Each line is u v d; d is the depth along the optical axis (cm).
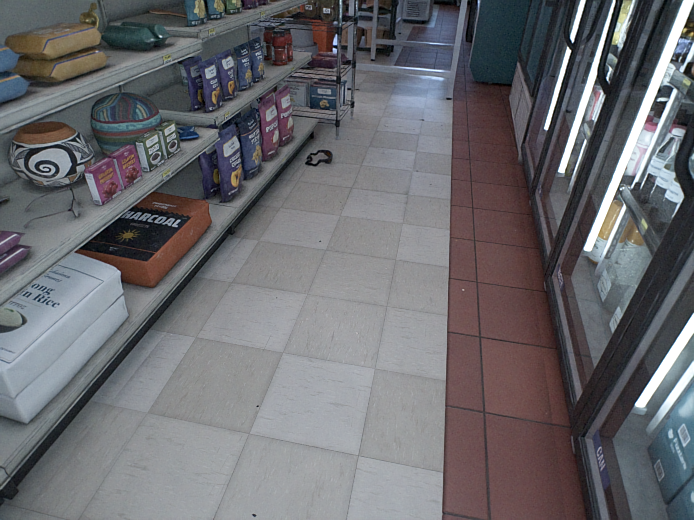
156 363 143.7
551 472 117.5
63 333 111.4
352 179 255.2
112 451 119.1
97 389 133.7
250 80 204.2
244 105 195.2
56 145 126.2
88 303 118.2
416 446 123.4
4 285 96.9
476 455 120.8
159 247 150.1
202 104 179.4
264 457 119.4
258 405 132.2
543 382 141.5
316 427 127.1
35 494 109.3
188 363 144.1
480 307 169.2
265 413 130.2
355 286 178.3
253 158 213.4
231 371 142.2
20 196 128.3
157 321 158.9
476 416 130.7
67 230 115.0
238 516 107.1
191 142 164.3
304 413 130.7
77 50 111.4
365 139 305.2
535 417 131.0
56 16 142.2
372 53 488.2
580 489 114.0
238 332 156.0
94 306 121.1
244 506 109.0
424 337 157.0
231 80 186.6
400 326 161.0
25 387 104.8
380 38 507.5
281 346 151.4
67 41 107.5
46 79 107.6
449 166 274.1
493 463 119.0
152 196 178.5
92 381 122.9
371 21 716.6
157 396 133.6
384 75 444.8
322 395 136.0
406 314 166.2
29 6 132.8
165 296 152.3
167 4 193.9
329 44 488.7
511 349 152.4
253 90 202.4
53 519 104.9
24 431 106.4
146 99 149.1
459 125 331.9
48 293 115.7
